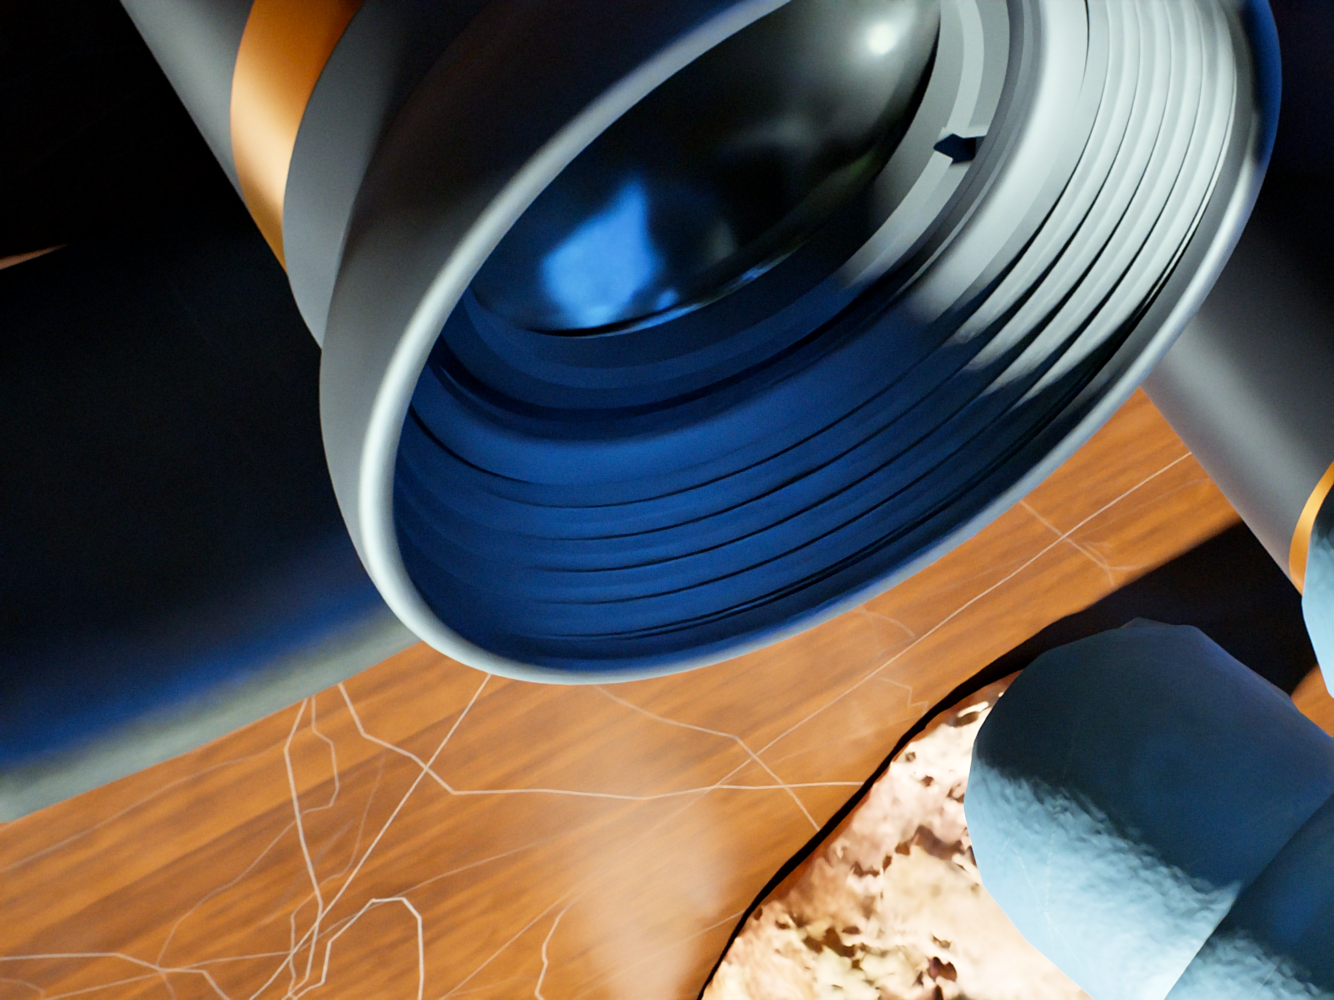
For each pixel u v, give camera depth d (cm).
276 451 17.3
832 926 31.4
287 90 10.6
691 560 12.6
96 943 25.2
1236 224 12.0
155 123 17.9
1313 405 19.2
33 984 25.2
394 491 11.0
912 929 31.1
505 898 28.8
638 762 28.1
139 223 18.1
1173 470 29.5
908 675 29.9
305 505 17.2
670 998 33.1
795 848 31.7
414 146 9.7
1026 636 30.7
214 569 16.8
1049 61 11.9
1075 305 12.6
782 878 32.1
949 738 30.7
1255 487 19.9
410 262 9.6
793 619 12.7
